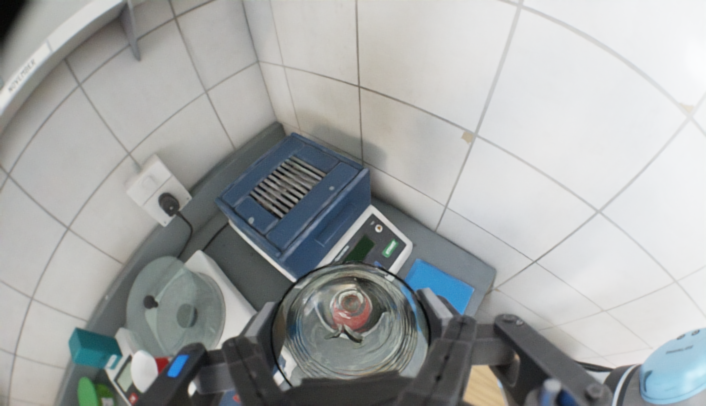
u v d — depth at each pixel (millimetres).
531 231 356
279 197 337
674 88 92
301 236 306
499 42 186
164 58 248
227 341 79
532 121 232
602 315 363
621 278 280
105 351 246
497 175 324
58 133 132
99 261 293
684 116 98
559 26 136
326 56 328
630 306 295
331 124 464
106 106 199
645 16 70
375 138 423
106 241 300
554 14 130
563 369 54
